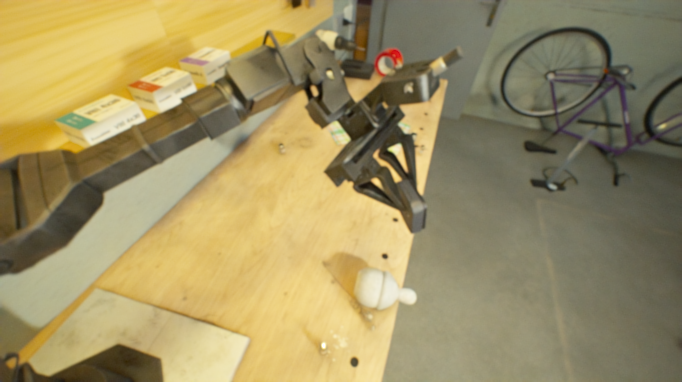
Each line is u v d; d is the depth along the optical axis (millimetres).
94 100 469
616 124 1750
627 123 2126
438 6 2211
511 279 1612
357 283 543
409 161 358
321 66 285
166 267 617
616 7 2004
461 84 2557
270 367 493
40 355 477
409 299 541
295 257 648
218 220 712
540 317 1466
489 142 2568
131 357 473
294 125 1030
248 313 556
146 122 246
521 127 2775
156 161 235
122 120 450
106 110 440
